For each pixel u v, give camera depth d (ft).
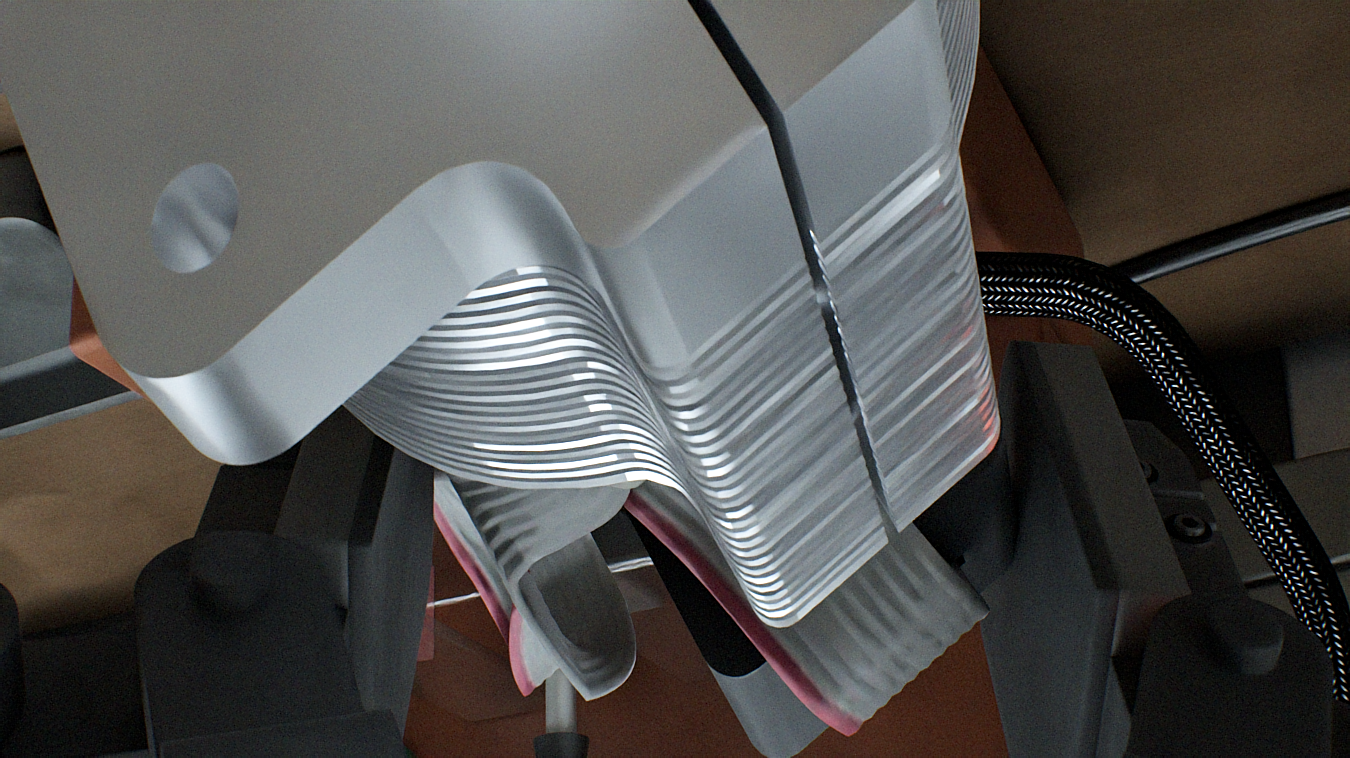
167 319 0.275
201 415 0.280
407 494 0.471
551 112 0.271
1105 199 1.849
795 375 0.312
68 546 2.572
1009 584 0.503
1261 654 0.377
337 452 0.436
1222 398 1.398
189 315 0.274
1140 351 1.410
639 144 0.265
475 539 0.652
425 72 0.278
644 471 0.391
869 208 0.292
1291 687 0.376
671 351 0.285
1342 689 1.364
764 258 0.283
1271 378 2.204
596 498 0.441
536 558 0.478
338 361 0.287
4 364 2.047
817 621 0.437
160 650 0.361
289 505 0.415
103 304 0.278
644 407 0.358
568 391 0.363
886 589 0.437
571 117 0.270
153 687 0.351
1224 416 1.394
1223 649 0.380
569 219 0.266
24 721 0.368
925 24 0.269
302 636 0.369
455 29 0.280
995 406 0.370
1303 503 1.978
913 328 0.327
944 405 0.352
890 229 0.299
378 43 0.282
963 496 0.451
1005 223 1.523
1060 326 1.674
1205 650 0.386
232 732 0.316
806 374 0.313
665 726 1.649
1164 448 0.496
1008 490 0.471
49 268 1.863
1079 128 1.733
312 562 0.390
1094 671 0.416
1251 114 1.719
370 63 0.281
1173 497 0.478
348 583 0.408
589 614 0.657
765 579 0.357
